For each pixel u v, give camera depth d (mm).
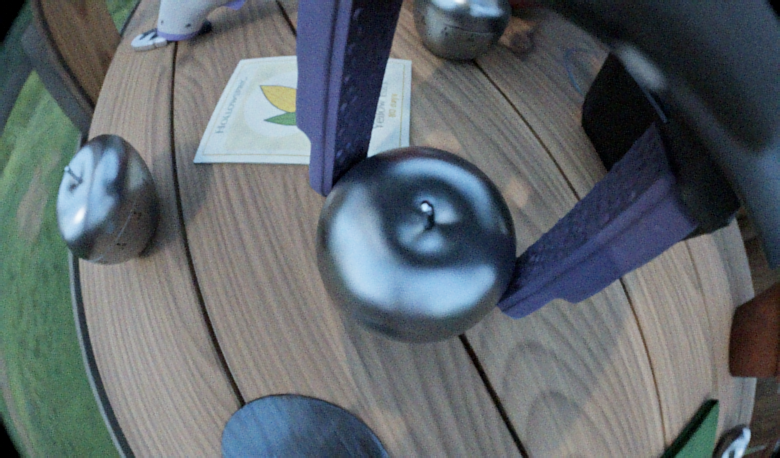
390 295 70
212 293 118
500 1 126
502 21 135
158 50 170
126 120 143
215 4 139
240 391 107
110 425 364
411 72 170
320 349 117
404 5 200
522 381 119
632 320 133
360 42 56
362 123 84
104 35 145
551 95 180
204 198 132
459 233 75
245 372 109
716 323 138
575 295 67
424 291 70
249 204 133
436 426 110
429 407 113
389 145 148
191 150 140
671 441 104
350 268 72
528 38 204
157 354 104
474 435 110
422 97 163
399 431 108
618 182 52
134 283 113
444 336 77
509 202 147
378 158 83
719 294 148
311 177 95
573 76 194
